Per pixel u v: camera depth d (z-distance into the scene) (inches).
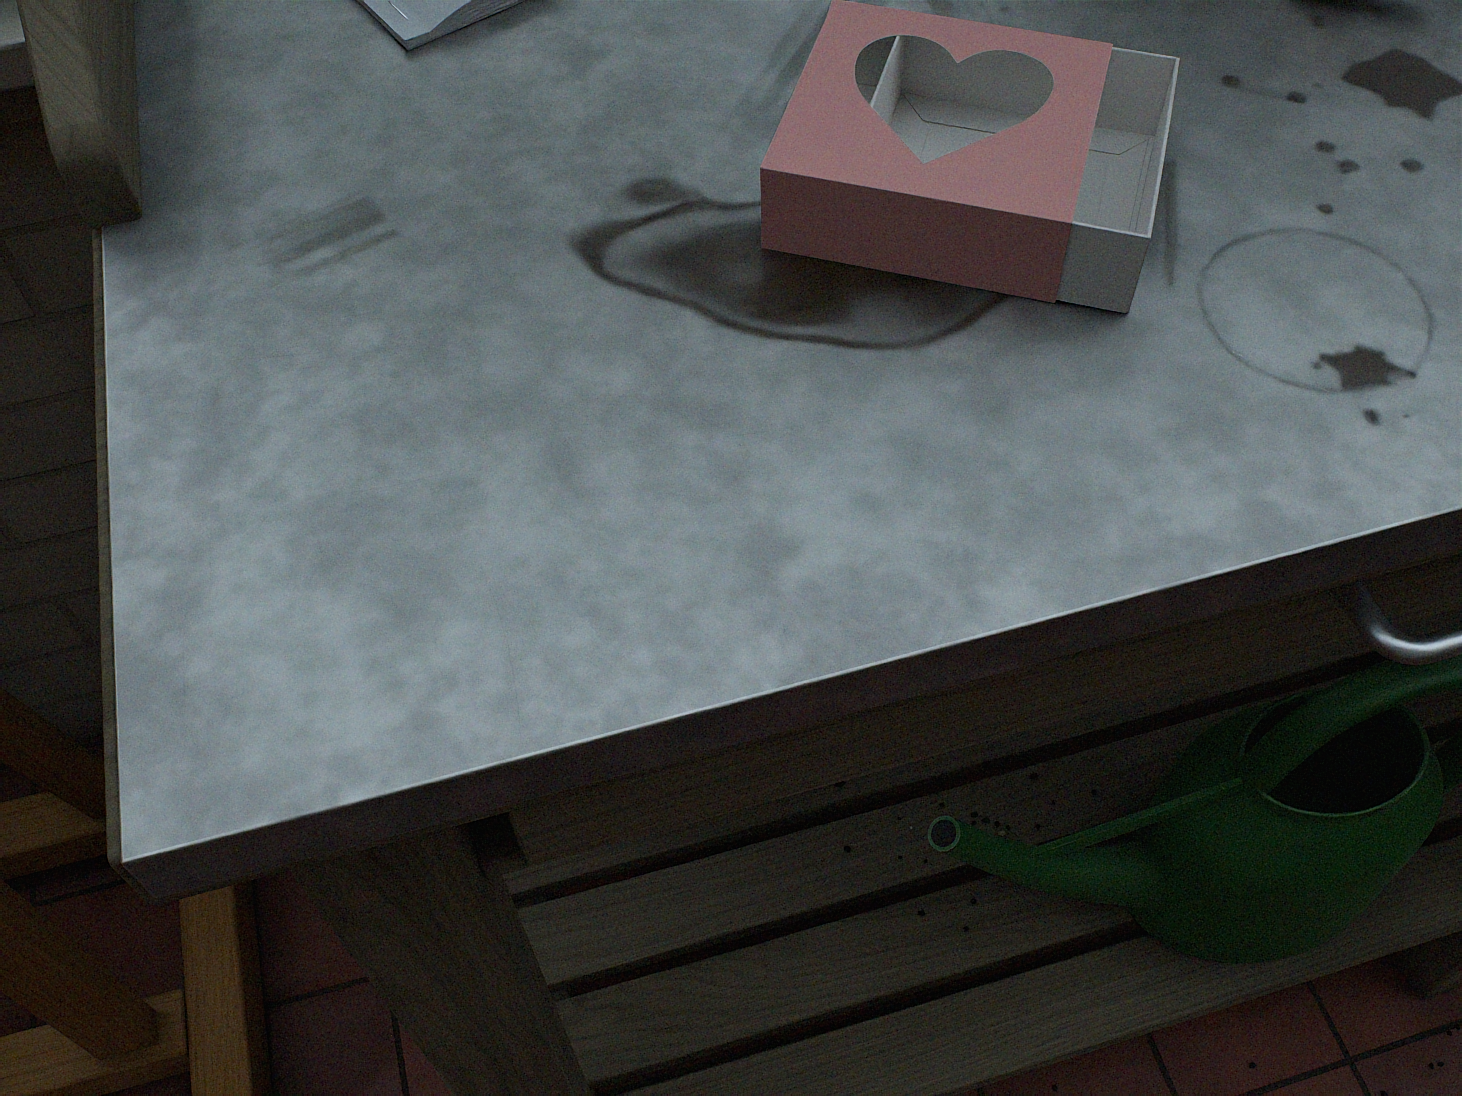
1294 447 14.72
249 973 45.35
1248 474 14.52
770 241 16.50
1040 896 39.64
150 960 47.68
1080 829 40.81
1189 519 14.19
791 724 13.73
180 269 16.66
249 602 13.83
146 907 48.81
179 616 13.75
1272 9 19.32
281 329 16.03
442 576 13.97
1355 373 15.29
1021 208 15.16
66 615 46.78
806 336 15.76
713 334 15.84
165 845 12.32
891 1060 37.06
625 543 14.16
